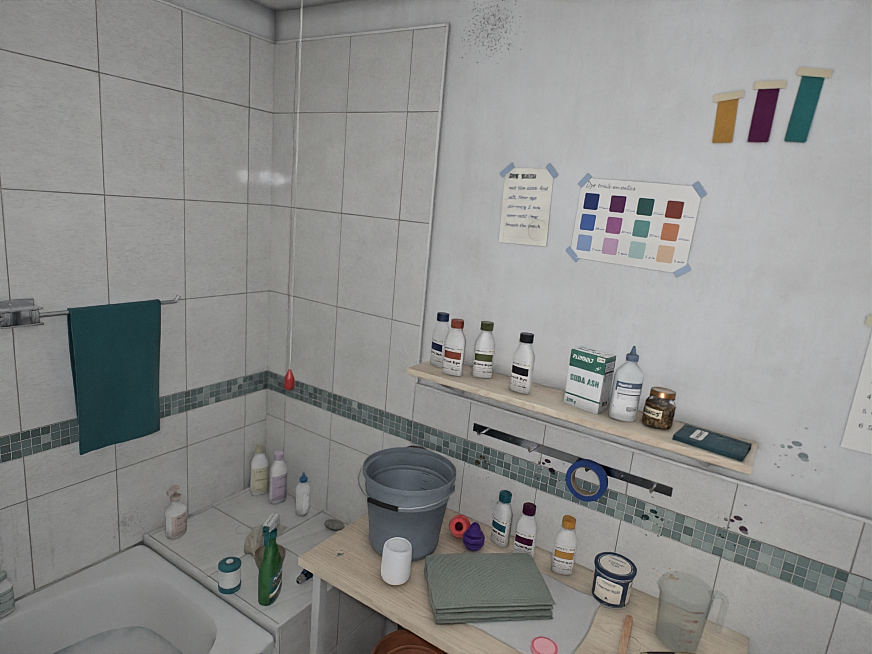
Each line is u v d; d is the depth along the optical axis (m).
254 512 2.140
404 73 1.717
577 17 1.422
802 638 1.331
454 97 1.646
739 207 1.285
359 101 1.827
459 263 1.717
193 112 1.793
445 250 1.738
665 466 1.451
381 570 1.466
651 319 1.428
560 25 1.449
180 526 1.938
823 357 1.237
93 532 1.793
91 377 1.611
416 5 1.672
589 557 1.606
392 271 1.851
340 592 1.821
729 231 1.303
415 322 1.829
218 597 1.718
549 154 1.513
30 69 1.411
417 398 1.869
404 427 1.918
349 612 1.889
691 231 1.345
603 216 1.456
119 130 1.617
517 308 1.630
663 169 1.362
